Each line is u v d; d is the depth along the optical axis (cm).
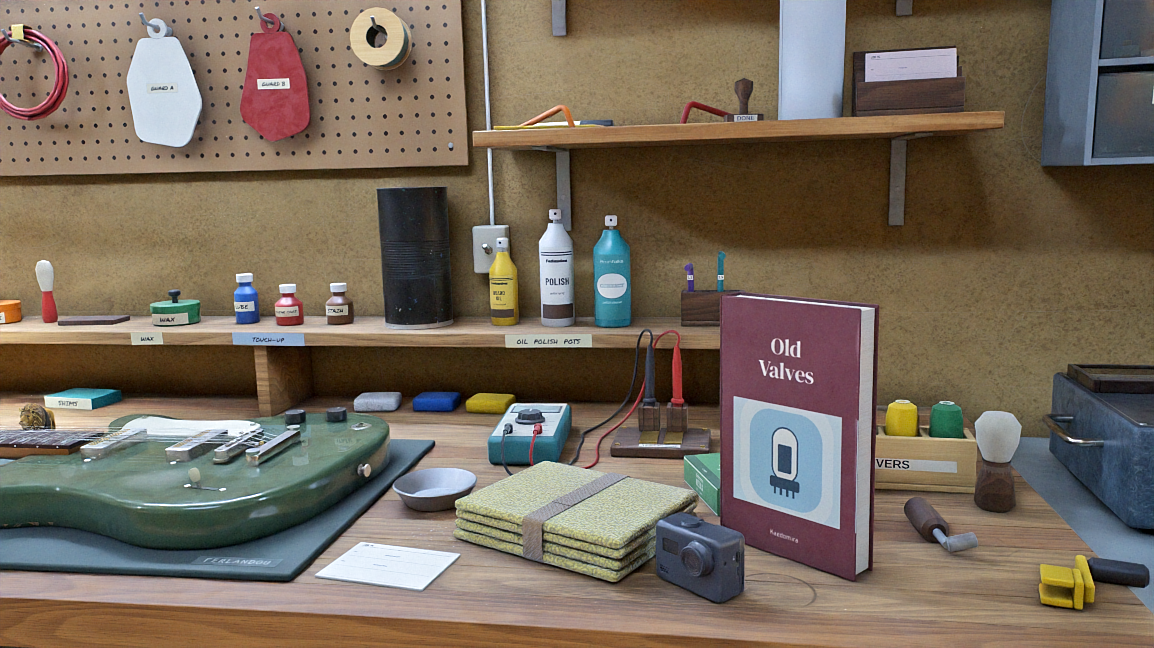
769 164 128.5
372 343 127.3
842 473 75.0
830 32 112.2
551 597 74.2
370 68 134.1
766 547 81.7
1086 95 106.8
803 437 77.3
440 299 129.9
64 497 89.3
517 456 107.5
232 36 137.0
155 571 80.3
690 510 85.6
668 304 134.2
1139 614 69.7
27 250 151.4
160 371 150.8
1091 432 103.4
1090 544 92.0
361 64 134.2
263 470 92.4
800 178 128.1
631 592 74.6
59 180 148.3
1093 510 100.9
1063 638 66.3
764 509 81.3
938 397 129.7
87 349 152.5
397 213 126.4
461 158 133.9
